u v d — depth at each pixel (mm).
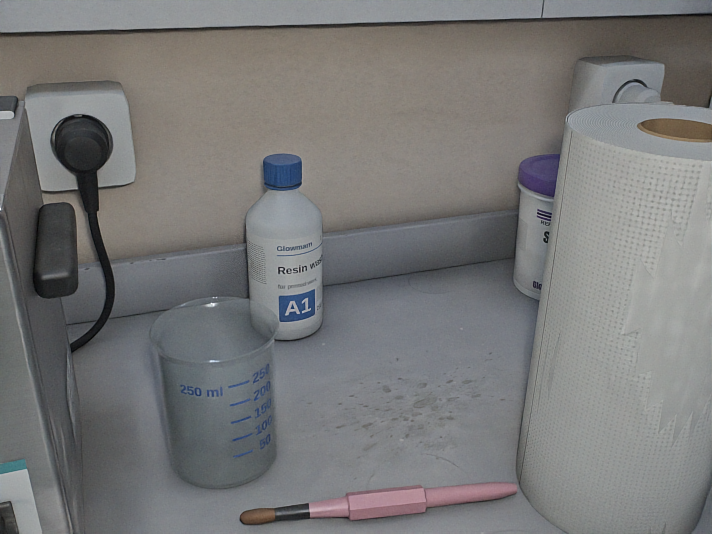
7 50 510
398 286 667
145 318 604
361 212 667
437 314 620
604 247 330
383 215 676
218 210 616
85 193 506
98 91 507
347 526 400
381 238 663
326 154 630
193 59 557
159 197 594
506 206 722
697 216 304
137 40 538
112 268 584
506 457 455
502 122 680
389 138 645
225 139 593
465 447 463
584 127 342
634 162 307
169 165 585
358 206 663
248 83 580
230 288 629
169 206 600
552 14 583
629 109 378
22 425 284
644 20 688
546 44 661
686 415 349
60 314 421
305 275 553
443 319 612
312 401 504
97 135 491
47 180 515
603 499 377
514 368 546
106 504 412
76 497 362
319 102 608
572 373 365
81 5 462
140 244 605
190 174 595
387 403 504
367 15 530
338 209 657
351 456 453
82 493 398
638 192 310
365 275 673
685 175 299
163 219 603
